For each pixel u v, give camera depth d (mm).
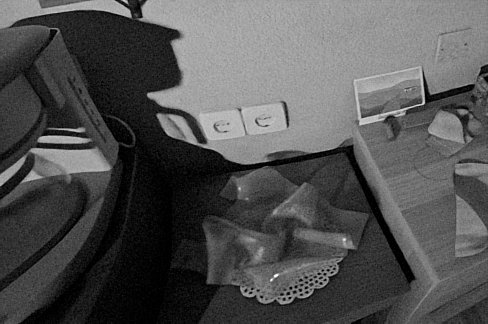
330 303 382
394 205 494
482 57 753
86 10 436
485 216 431
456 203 474
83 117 382
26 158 303
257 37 553
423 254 389
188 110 576
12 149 250
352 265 449
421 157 578
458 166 548
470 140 601
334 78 642
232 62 559
